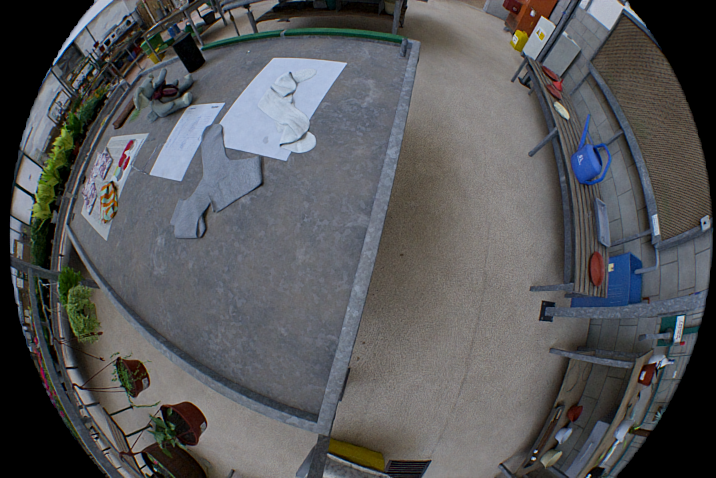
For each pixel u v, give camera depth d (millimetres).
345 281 430
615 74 548
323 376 383
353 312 385
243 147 503
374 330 1071
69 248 1082
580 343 994
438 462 833
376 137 509
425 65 1556
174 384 915
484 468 774
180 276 422
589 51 808
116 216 458
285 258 439
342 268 436
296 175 482
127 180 491
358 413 952
